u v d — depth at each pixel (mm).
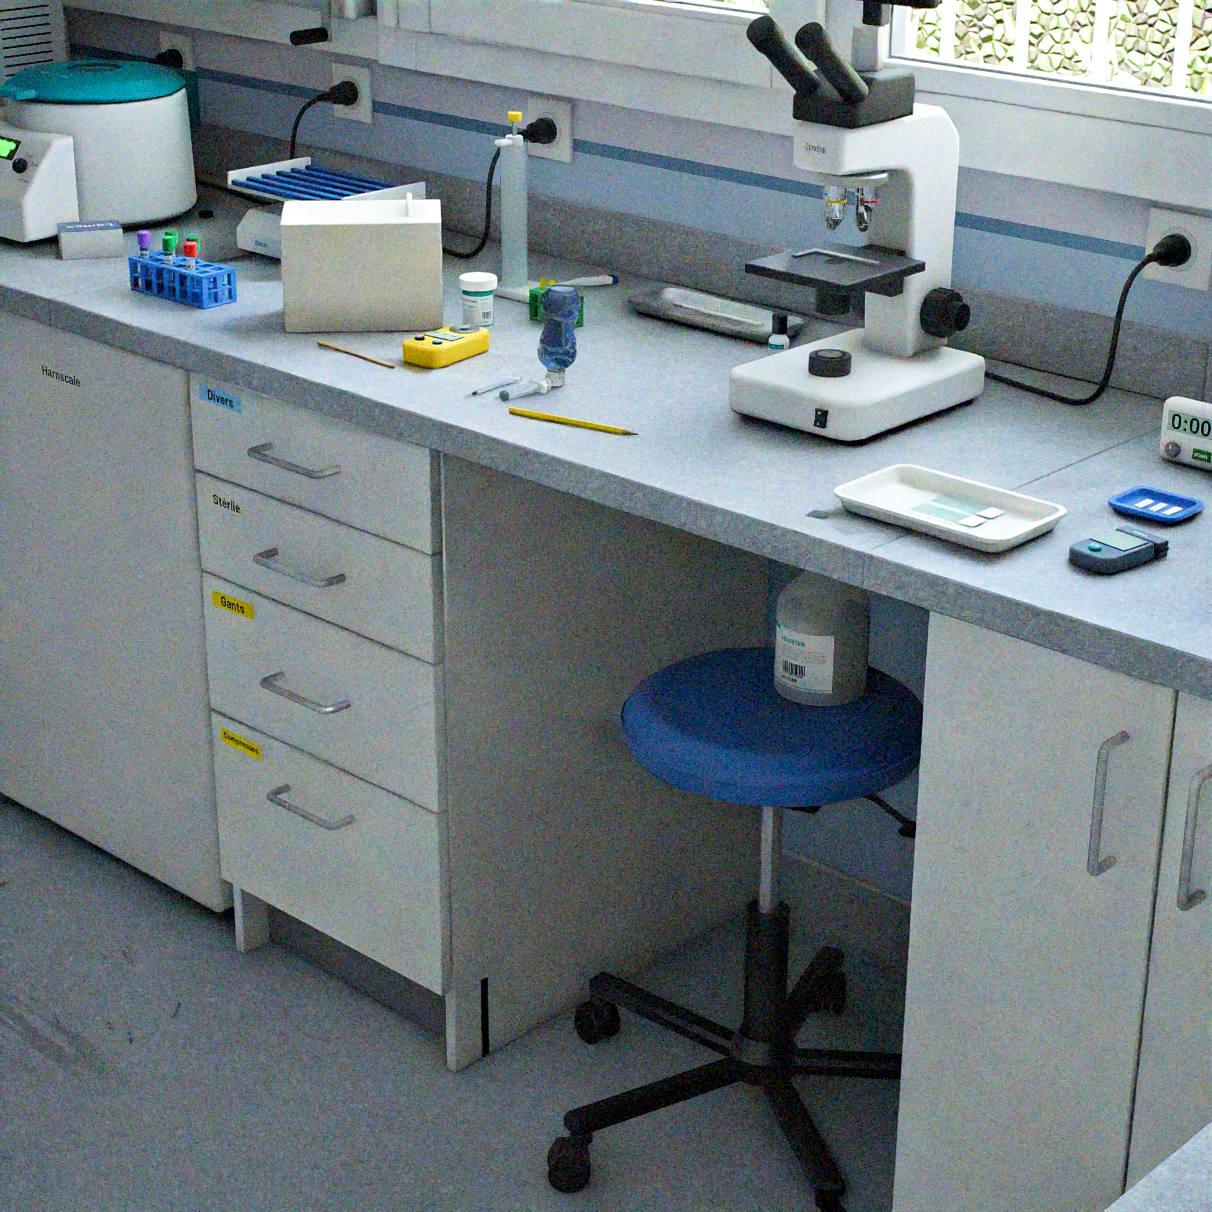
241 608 3032
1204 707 2060
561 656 2959
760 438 2577
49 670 3448
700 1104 2964
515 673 2903
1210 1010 2146
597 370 2814
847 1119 2935
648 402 2697
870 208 2548
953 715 2260
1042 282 2807
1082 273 2765
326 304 2946
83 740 3436
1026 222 2799
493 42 3258
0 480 3395
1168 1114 2213
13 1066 3035
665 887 3256
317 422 2817
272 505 2926
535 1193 2792
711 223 3141
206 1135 2897
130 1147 2873
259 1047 3079
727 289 3129
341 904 3063
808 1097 2979
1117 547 2219
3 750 3610
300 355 2867
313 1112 2943
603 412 2661
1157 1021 2192
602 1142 2887
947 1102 2408
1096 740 2151
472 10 3268
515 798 2967
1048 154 2715
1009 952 2294
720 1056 3065
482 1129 2911
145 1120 2925
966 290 2864
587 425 2604
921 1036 2407
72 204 3380
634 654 3067
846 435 2535
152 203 3444
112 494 3202
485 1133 2904
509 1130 2910
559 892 3084
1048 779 2202
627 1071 3031
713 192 3124
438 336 2847
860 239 2977
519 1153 2866
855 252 2617
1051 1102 2310
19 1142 2881
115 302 3092
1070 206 2751
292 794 3071
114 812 3432
